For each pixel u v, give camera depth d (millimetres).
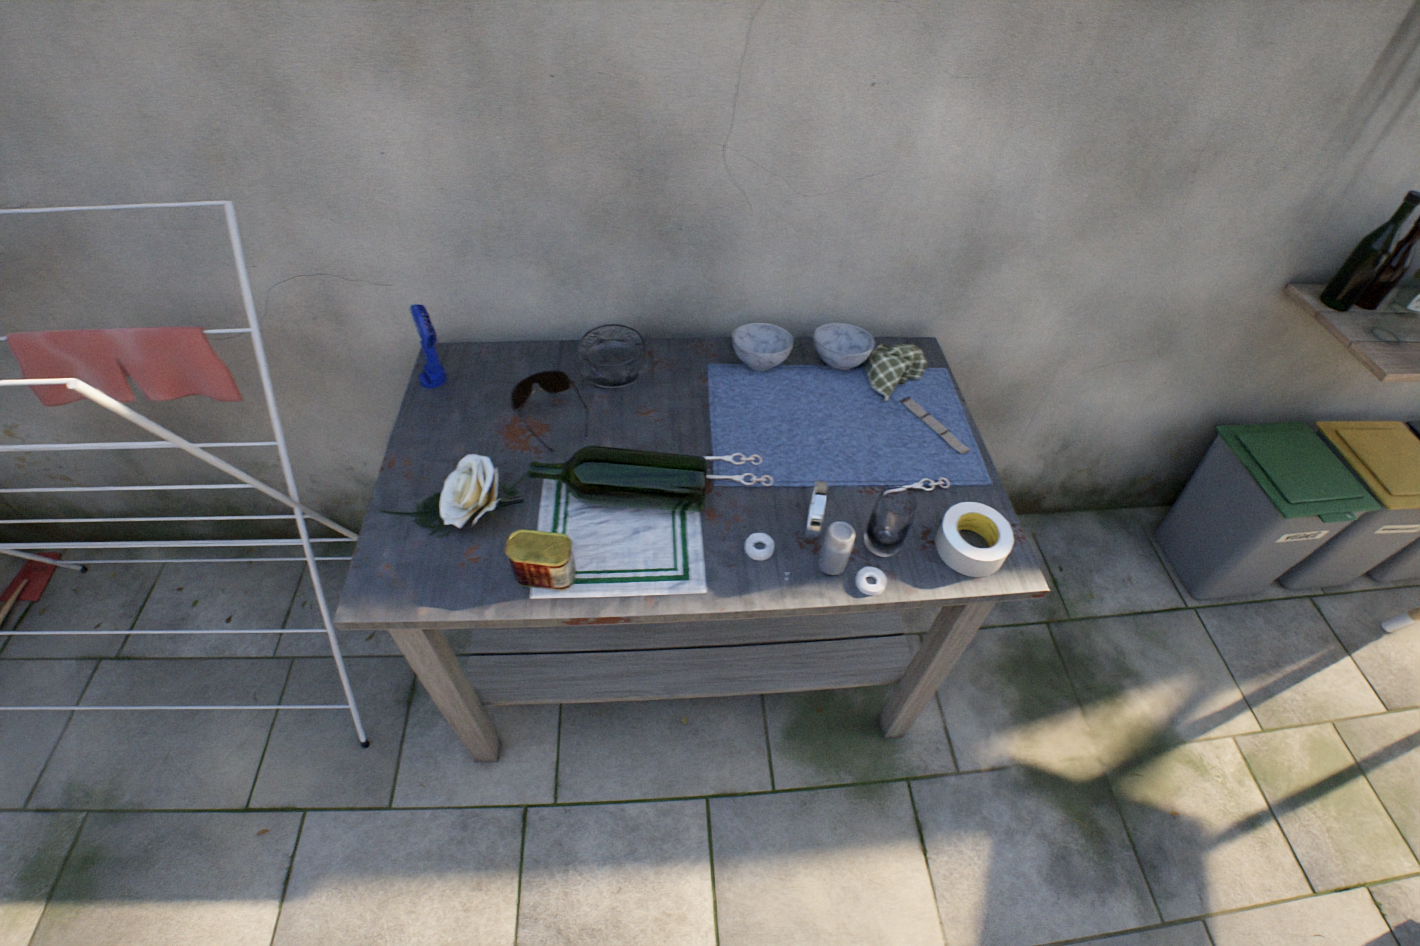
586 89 1201
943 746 1731
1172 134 1339
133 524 1945
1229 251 1564
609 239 1427
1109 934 1437
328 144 1219
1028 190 1416
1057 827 1595
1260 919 1453
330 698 1719
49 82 1077
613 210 1380
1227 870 1528
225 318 1465
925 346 1610
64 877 1375
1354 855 1551
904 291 1585
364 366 1603
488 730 1569
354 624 1052
